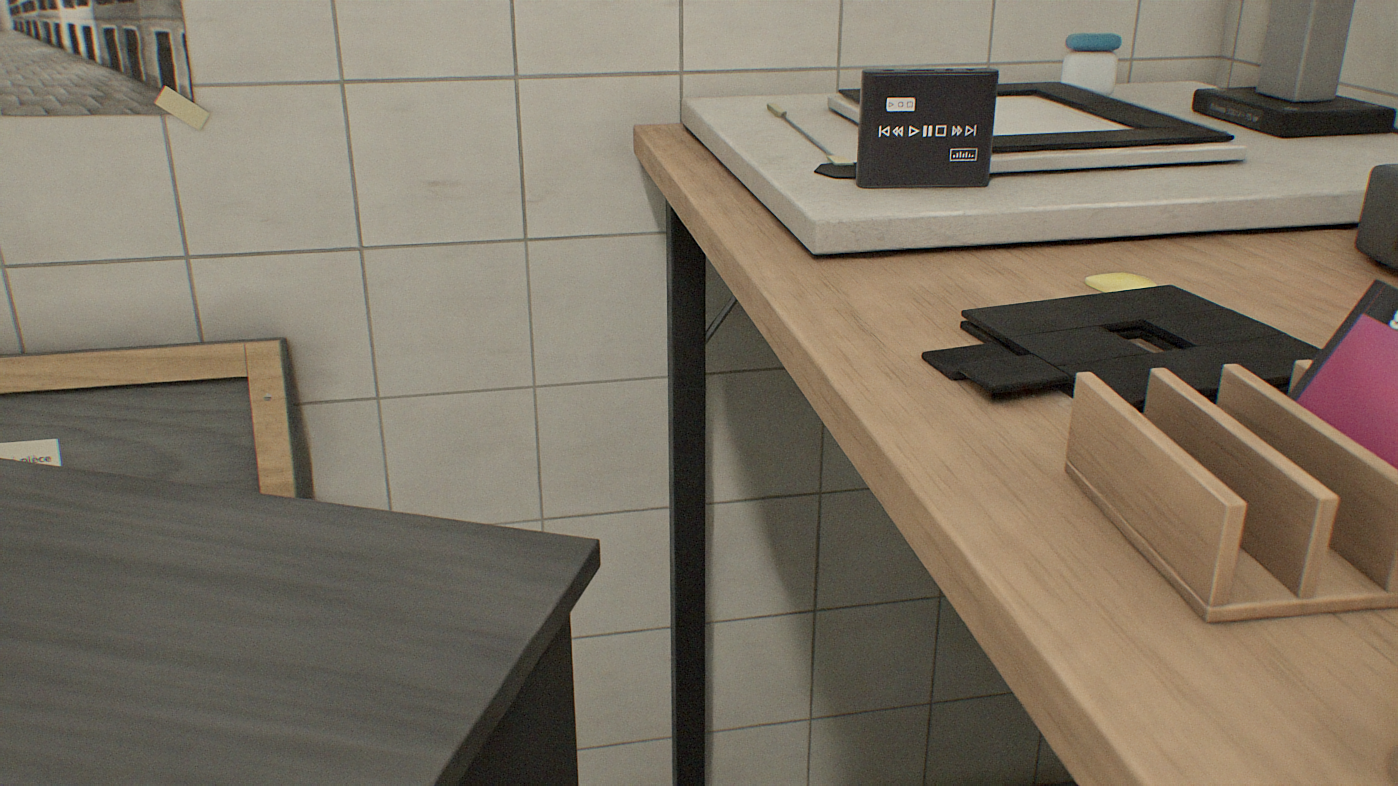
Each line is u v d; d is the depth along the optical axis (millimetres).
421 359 1155
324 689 355
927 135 733
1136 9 1165
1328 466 381
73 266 1059
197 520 449
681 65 1098
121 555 426
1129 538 396
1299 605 355
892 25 1123
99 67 1002
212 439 1087
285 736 336
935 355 543
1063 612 359
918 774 1483
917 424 483
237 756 328
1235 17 1173
